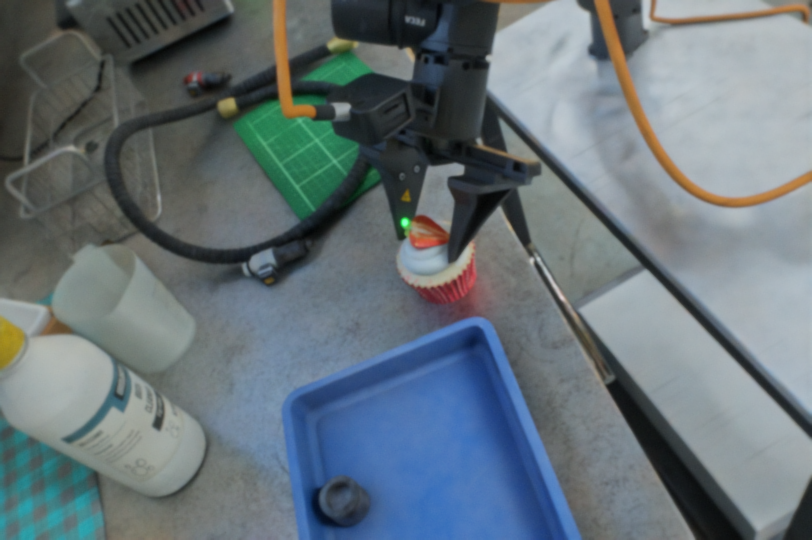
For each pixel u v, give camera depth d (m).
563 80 0.804
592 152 0.722
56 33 1.170
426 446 0.495
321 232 0.669
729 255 0.599
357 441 0.515
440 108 0.477
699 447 1.065
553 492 0.421
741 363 0.574
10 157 0.928
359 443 0.514
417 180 0.560
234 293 0.657
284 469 0.526
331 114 0.418
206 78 0.884
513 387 0.472
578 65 0.811
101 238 0.778
